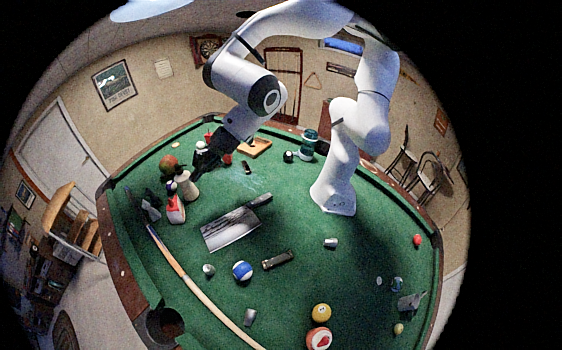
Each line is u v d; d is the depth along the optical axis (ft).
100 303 3.352
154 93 4.541
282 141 2.517
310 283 1.169
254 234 1.541
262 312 1.104
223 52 0.505
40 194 2.177
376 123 0.496
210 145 1.032
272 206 1.706
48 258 2.509
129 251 1.465
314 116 6.259
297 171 1.992
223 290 1.264
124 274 1.301
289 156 1.999
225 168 2.220
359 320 0.819
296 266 1.286
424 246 0.836
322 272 1.199
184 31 2.531
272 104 0.719
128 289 1.200
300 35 0.293
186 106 6.264
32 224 1.960
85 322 2.775
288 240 1.446
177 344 0.884
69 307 3.022
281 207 1.681
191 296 1.259
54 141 2.045
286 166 2.079
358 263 1.146
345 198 1.347
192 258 1.482
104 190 2.368
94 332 2.607
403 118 2.030
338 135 0.995
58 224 3.576
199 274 1.377
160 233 1.713
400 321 0.542
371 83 0.354
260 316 1.087
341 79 3.356
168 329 1.295
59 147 2.438
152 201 1.850
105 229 1.734
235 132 0.953
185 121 6.867
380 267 1.033
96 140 3.825
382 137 0.512
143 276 1.278
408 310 0.525
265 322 1.049
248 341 0.929
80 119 2.599
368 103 0.481
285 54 4.003
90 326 2.722
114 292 3.619
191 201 1.930
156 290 1.195
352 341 0.717
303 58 3.663
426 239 0.861
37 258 1.865
